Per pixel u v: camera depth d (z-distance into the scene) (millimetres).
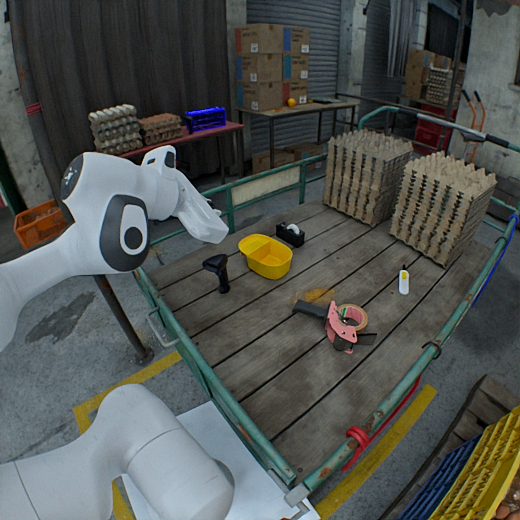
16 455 899
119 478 931
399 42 3660
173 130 2025
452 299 910
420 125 3937
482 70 2014
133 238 372
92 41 1593
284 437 597
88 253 357
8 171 2116
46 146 687
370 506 861
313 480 346
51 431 1042
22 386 1201
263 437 405
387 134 3263
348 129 4158
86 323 1580
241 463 605
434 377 1287
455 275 1006
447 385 1243
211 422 687
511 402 997
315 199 1479
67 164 1968
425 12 3807
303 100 2830
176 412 1192
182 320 869
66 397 1196
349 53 3382
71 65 1578
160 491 269
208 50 2266
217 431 668
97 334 1519
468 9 3775
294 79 2613
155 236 2301
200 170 2942
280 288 975
